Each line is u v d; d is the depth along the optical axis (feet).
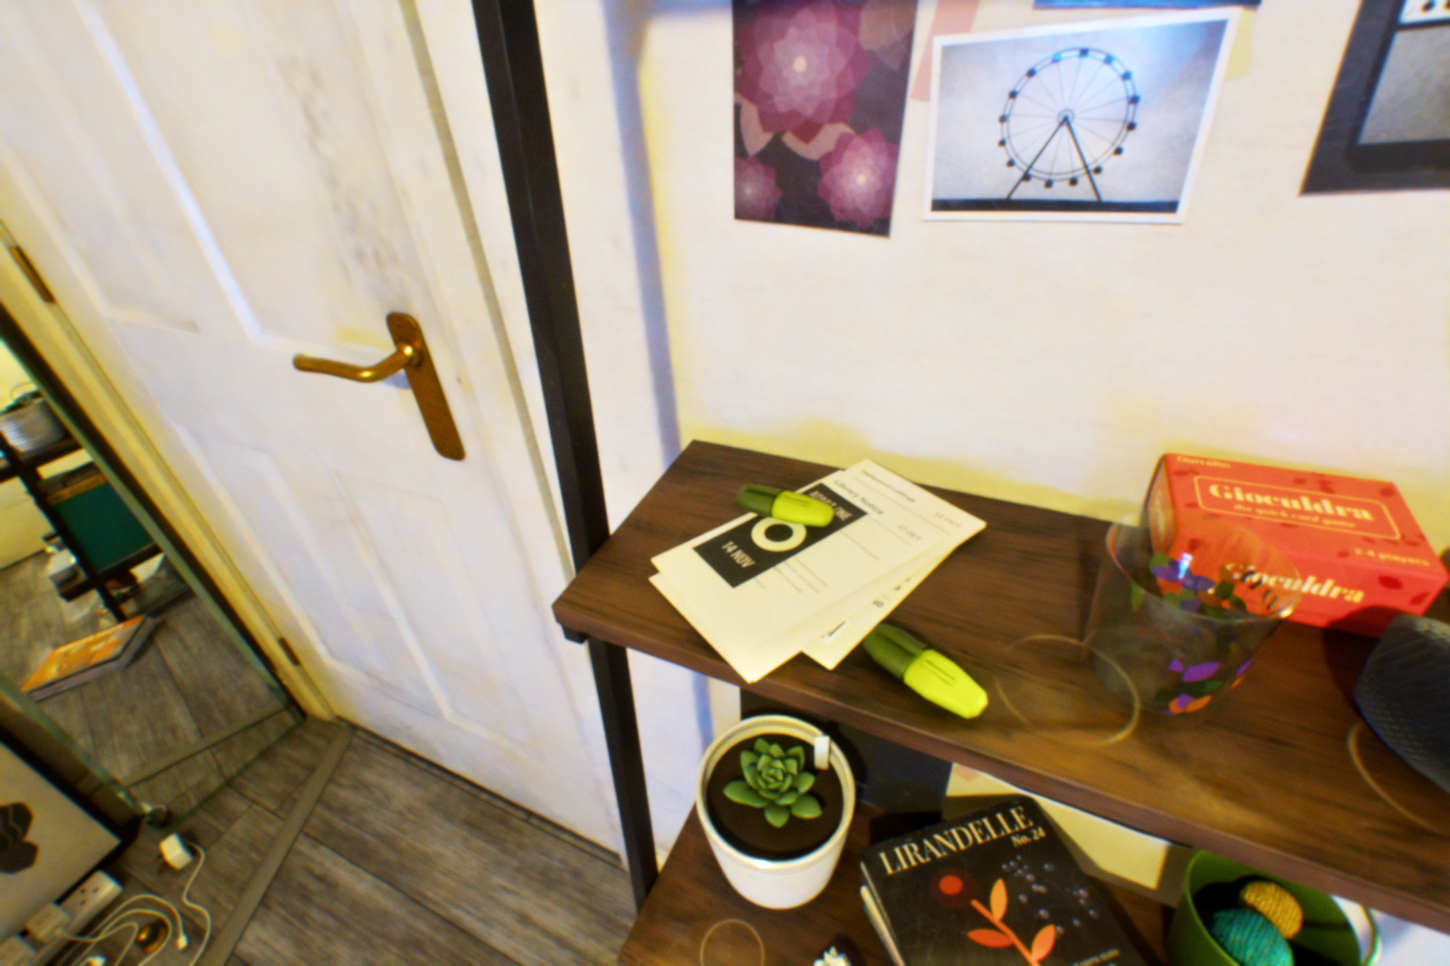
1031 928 1.785
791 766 1.948
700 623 1.242
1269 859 0.878
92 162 2.430
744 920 2.032
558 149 1.539
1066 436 1.396
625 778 1.820
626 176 1.503
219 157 2.097
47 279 3.072
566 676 2.891
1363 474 1.198
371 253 2.024
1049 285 1.250
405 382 2.314
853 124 1.235
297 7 1.646
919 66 1.144
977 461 1.517
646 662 2.634
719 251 1.506
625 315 1.722
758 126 1.309
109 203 2.518
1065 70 1.057
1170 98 1.022
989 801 2.183
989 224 1.236
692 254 1.540
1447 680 0.872
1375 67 0.912
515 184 1.071
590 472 1.373
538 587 2.571
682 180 1.450
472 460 2.400
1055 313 1.272
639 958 1.977
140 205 2.418
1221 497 1.176
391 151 1.698
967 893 1.863
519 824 4.278
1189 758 0.973
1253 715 1.017
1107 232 1.163
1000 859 1.925
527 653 3.066
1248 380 1.195
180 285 2.603
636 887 2.118
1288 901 1.666
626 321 1.732
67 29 2.061
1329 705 1.020
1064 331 1.283
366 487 2.914
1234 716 1.019
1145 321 1.214
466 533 2.704
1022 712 1.054
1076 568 1.283
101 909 4.066
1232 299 1.138
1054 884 1.863
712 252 1.515
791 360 1.582
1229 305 1.145
